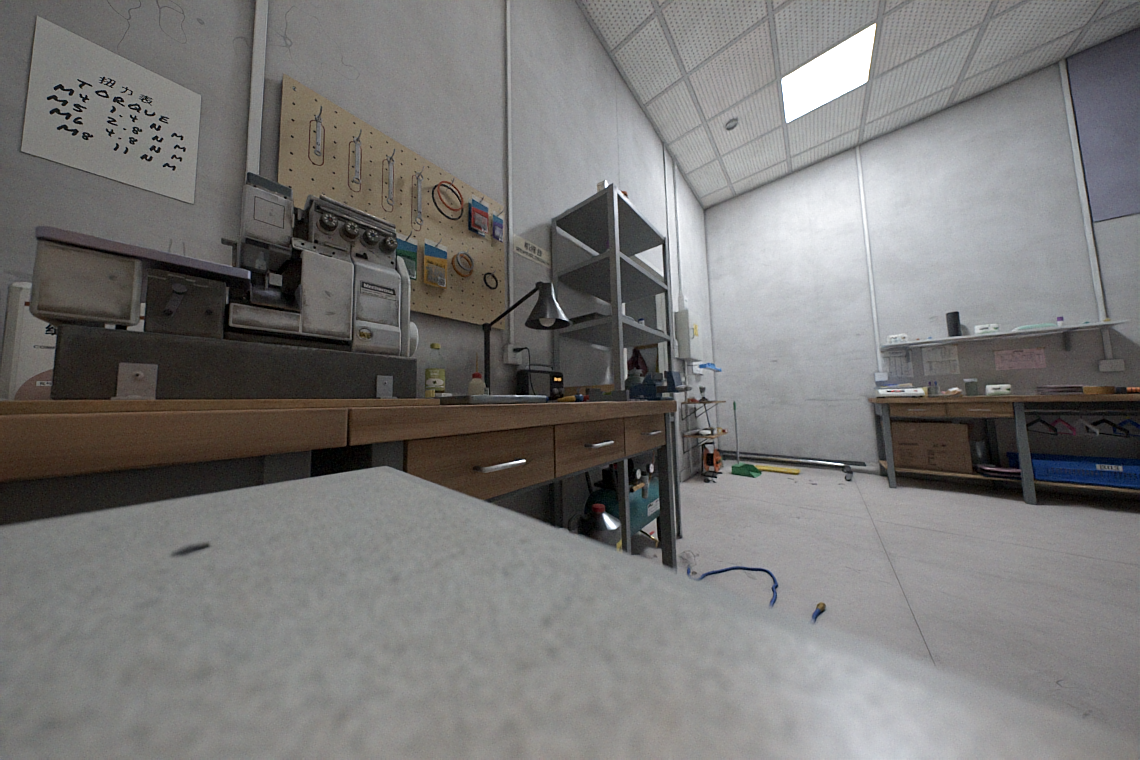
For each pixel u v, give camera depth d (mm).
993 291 2688
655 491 1694
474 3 1396
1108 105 2359
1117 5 2166
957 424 2493
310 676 68
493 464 523
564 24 1952
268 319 392
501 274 1383
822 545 1650
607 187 1437
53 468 213
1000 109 2702
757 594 1249
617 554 120
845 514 2078
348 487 227
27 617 90
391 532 145
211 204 733
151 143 670
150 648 77
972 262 2771
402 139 1099
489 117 1420
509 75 1518
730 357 4081
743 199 4052
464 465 480
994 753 51
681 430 3091
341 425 342
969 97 2811
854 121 3038
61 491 230
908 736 54
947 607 1151
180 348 332
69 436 218
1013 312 2615
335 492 214
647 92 2711
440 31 1249
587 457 732
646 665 69
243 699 63
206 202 727
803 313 3578
